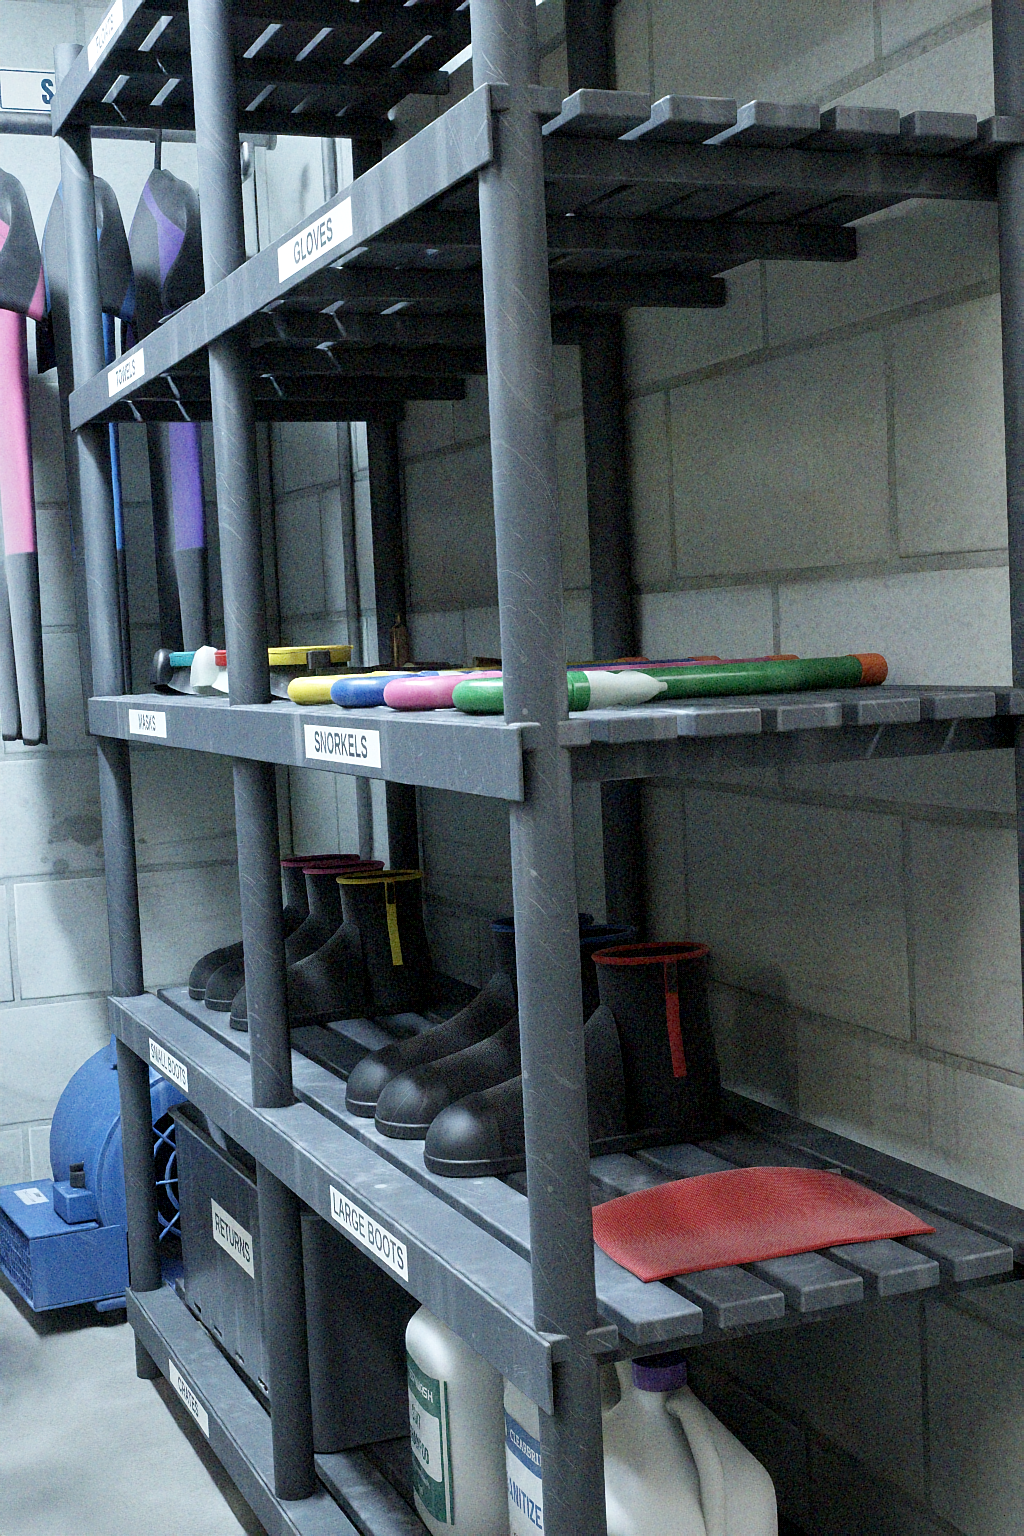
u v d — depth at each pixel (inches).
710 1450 59.44
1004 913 60.74
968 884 62.38
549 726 49.83
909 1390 67.66
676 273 72.28
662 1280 55.67
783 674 61.11
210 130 74.62
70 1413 100.74
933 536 62.78
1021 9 54.43
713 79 73.74
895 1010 66.76
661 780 82.12
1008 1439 62.47
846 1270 54.77
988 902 61.47
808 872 71.43
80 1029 130.01
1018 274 55.06
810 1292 53.54
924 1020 65.20
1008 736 57.42
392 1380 83.44
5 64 125.44
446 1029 76.88
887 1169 64.54
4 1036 128.16
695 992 69.31
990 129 54.23
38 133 113.53
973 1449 64.31
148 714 89.77
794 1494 75.72
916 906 65.17
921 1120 65.88
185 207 108.80
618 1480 60.02
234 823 133.33
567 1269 50.72
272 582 133.62
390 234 59.03
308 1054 88.03
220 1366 93.26
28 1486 92.13
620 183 52.42
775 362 71.14
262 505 133.14
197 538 111.87
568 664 77.29
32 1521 88.38
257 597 76.07
